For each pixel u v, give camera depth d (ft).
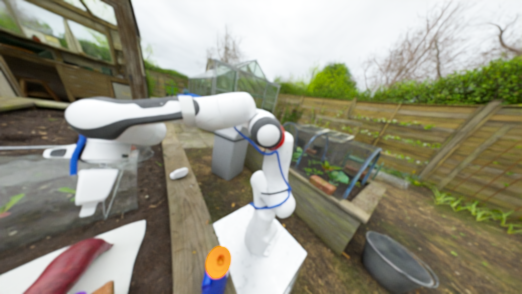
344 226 3.502
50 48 10.413
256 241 2.052
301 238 3.885
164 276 1.303
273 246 2.227
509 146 8.582
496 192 8.483
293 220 4.417
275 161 1.538
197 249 1.336
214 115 1.191
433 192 9.747
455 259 4.766
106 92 10.922
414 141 10.302
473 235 6.251
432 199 8.652
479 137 9.040
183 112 1.042
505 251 5.848
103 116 0.935
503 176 8.724
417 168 10.579
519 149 8.447
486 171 8.969
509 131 8.557
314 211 4.129
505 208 8.763
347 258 3.697
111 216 1.724
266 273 1.904
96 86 10.581
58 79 10.923
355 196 4.378
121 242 1.490
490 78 9.988
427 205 7.750
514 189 8.589
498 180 8.797
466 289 3.975
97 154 1.175
